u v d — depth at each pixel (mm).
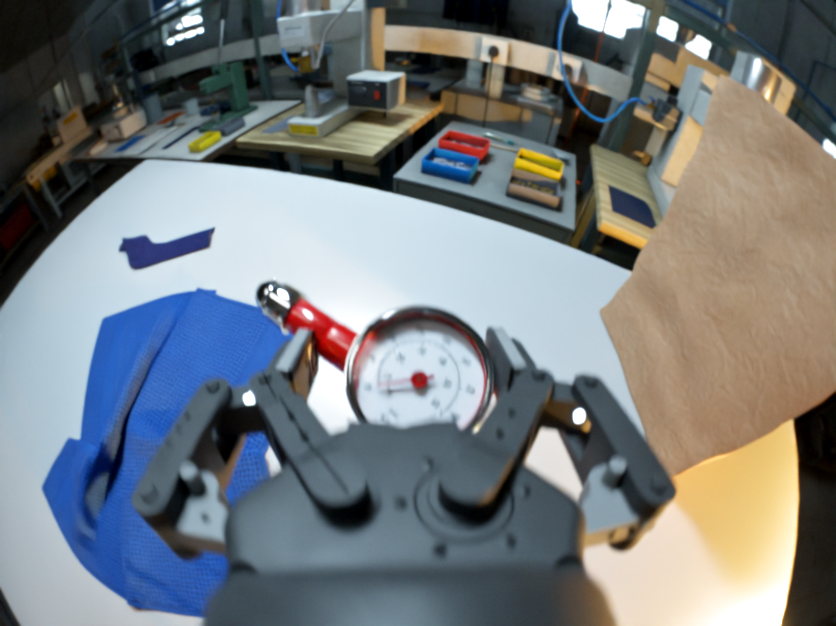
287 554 50
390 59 3399
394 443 81
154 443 265
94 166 2303
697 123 532
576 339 399
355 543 54
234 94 1034
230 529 54
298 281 438
